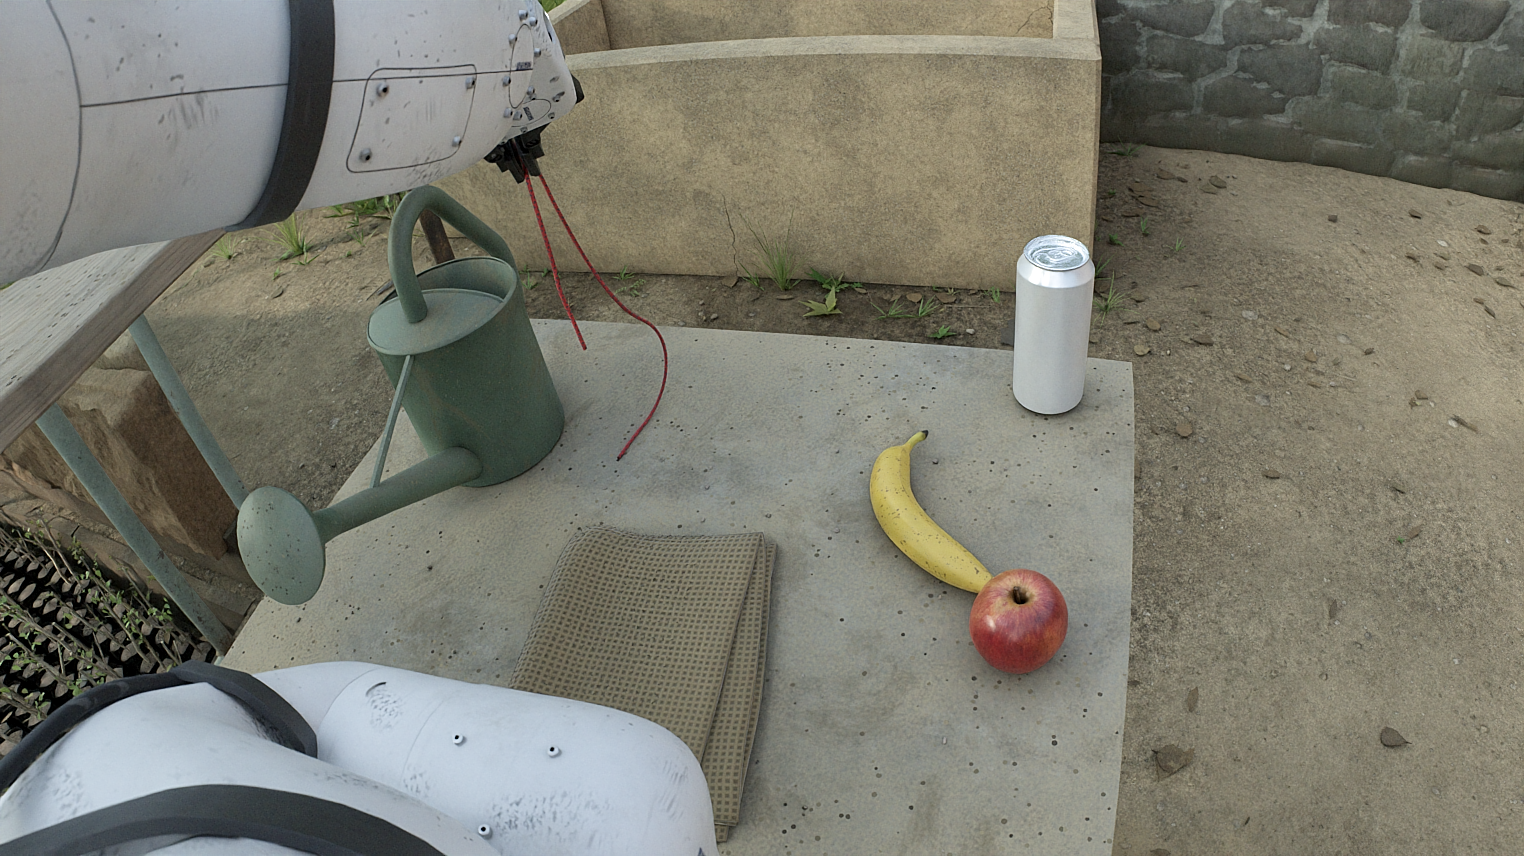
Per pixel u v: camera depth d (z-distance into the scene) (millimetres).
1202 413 1873
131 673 1835
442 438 760
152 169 155
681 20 2904
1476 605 1350
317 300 2861
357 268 2992
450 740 250
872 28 2751
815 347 897
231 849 131
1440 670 1275
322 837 142
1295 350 1988
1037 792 520
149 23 139
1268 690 1340
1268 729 1284
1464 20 2110
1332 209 2477
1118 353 2063
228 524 1724
